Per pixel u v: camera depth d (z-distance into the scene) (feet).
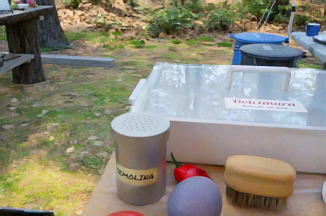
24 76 11.611
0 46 17.463
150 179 1.309
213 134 1.566
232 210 1.334
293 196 1.427
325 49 6.244
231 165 1.323
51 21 16.662
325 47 6.420
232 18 22.710
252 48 6.508
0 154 7.200
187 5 32.804
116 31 22.201
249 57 6.284
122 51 16.964
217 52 17.122
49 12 11.644
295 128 1.486
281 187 1.286
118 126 1.291
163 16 22.009
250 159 1.363
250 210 1.336
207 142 1.586
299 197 1.421
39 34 16.705
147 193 1.331
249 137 1.550
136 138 1.218
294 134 1.518
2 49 16.796
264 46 6.651
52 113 9.326
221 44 18.600
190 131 1.575
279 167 1.311
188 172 1.443
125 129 1.266
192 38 20.348
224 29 23.512
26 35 11.169
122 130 1.258
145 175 1.295
